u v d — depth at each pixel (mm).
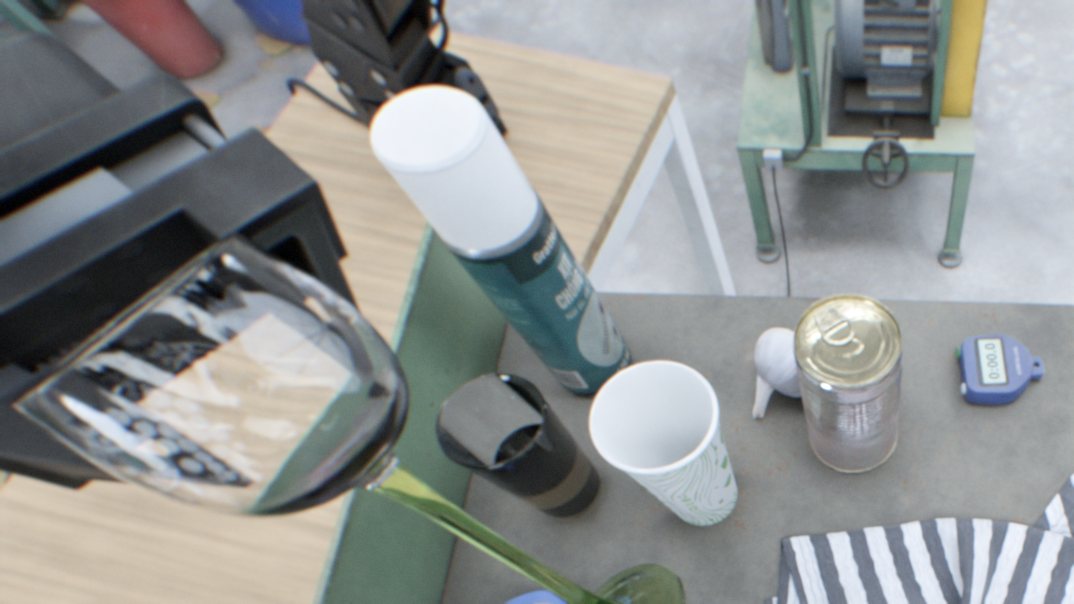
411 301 392
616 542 441
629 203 637
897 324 367
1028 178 1673
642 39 1808
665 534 443
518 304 376
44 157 138
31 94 139
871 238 1604
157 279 161
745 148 1291
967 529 425
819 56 1372
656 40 1807
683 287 1548
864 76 1304
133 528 496
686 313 500
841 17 1196
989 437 471
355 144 620
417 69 540
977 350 471
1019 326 501
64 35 1772
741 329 496
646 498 451
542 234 353
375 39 489
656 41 1806
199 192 153
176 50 1666
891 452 462
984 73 1789
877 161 1314
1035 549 434
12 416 150
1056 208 1644
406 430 389
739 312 501
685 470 350
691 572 435
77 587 481
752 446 465
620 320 497
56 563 486
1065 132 1726
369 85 530
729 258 1577
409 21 527
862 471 457
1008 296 1556
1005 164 1687
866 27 1211
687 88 1752
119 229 145
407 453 391
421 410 402
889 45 1228
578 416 470
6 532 493
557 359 428
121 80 1724
